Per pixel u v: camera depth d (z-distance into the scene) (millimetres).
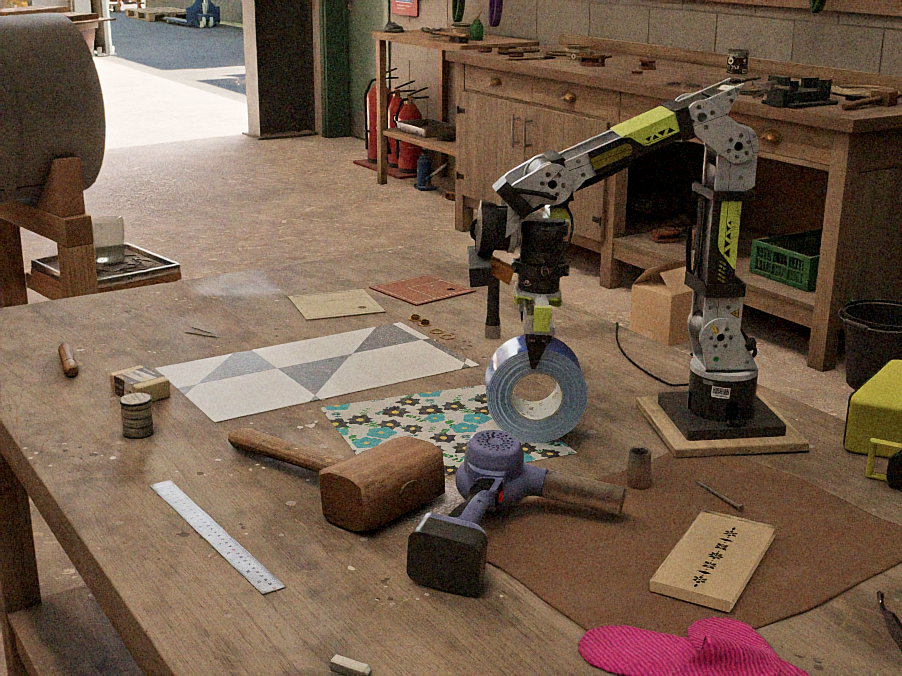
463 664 1147
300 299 2252
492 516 1432
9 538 2219
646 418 1728
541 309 1512
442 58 7125
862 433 1597
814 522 1421
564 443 1639
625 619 1220
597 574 1307
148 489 1495
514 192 1511
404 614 1229
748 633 1191
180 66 13052
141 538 1376
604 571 1313
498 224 1541
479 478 1392
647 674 1124
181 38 16292
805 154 4081
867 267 4154
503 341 2043
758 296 4394
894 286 4269
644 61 5109
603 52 5826
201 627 1202
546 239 1551
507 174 1578
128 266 4161
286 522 1417
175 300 2249
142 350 1983
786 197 5000
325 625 1208
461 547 1239
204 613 1227
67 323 2114
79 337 2043
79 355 1958
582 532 1394
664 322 4403
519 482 1416
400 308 2214
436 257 2558
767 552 1353
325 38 8457
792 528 1406
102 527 1400
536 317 1515
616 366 1932
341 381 1854
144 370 1809
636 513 1442
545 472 1435
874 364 3925
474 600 1256
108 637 2186
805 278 4316
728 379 1621
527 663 1149
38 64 3574
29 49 3578
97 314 2164
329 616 1224
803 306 4206
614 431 1682
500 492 1378
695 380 1651
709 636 1124
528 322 1541
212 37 16469
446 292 2304
